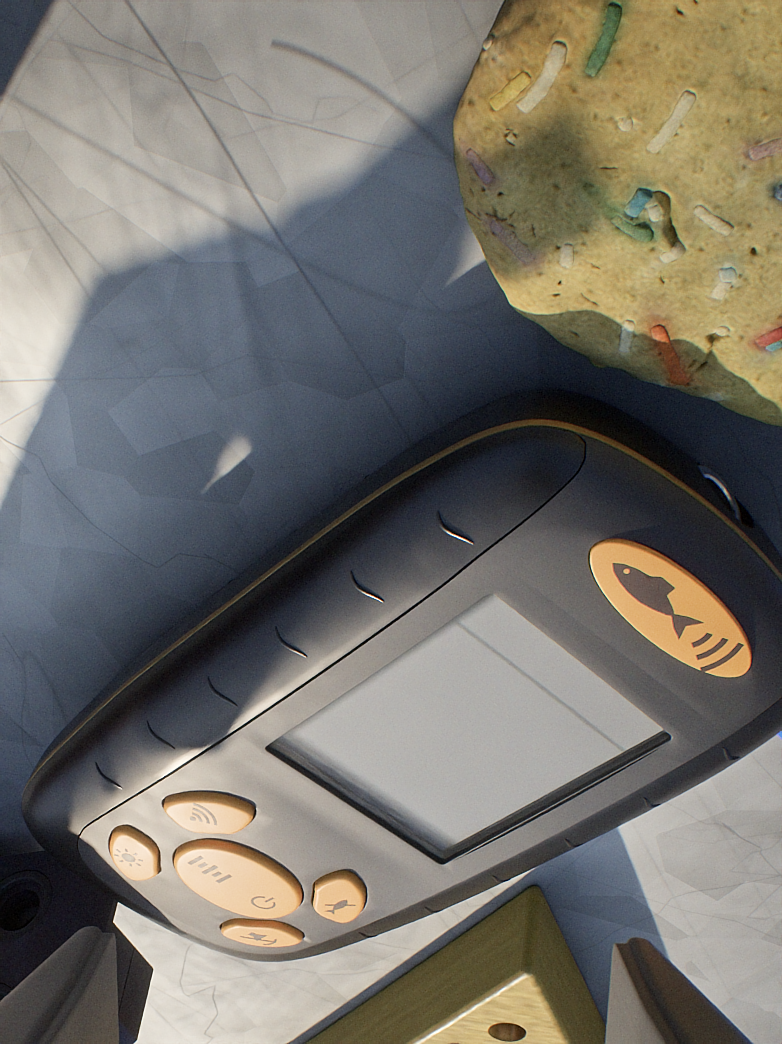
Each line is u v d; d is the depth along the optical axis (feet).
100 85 0.536
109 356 0.643
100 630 0.788
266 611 0.645
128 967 0.876
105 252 0.599
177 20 0.508
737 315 0.519
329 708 0.671
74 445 0.688
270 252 0.585
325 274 0.588
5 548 0.752
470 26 0.488
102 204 0.580
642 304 0.525
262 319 0.612
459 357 0.608
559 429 0.552
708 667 0.604
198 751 0.705
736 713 0.622
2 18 0.518
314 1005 1.058
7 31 0.523
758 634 0.592
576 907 0.904
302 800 0.717
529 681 0.635
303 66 0.515
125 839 0.768
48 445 0.691
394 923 0.799
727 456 0.618
